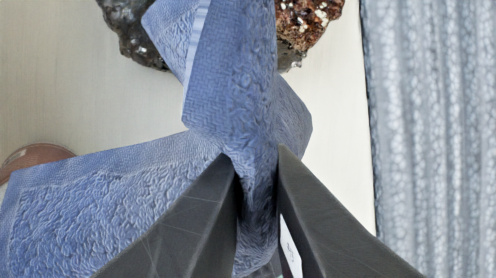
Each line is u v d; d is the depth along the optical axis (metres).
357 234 0.091
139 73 0.264
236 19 0.104
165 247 0.088
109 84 0.262
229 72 0.104
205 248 0.090
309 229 0.092
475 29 0.304
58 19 0.249
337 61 0.289
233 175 0.110
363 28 0.287
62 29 0.250
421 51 0.298
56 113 0.258
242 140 0.107
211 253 0.095
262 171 0.110
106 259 0.143
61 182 0.158
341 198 0.307
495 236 0.339
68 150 0.252
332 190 0.304
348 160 0.303
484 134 0.320
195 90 0.103
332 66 0.289
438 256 0.330
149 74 0.266
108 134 0.266
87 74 0.258
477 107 0.315
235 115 0.106
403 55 0.295
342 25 0.286
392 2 0.286
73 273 0.148
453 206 0.325
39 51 0.250
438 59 0.302
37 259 0.153
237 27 0.104
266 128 0.110
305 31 0.242
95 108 0.262
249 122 0.106
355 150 0.303
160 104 0.270
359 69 0.293
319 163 0.299
